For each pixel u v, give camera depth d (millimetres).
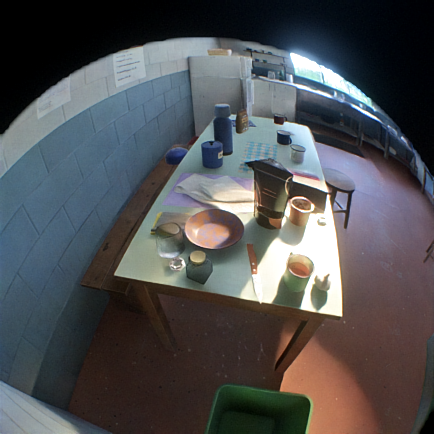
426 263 1696
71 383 1320
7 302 788
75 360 1356
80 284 1215
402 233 1911
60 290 1156
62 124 783
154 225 943
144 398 1328
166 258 857
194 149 1286
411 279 1612
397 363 1269
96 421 1249
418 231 1944
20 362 882
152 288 919
